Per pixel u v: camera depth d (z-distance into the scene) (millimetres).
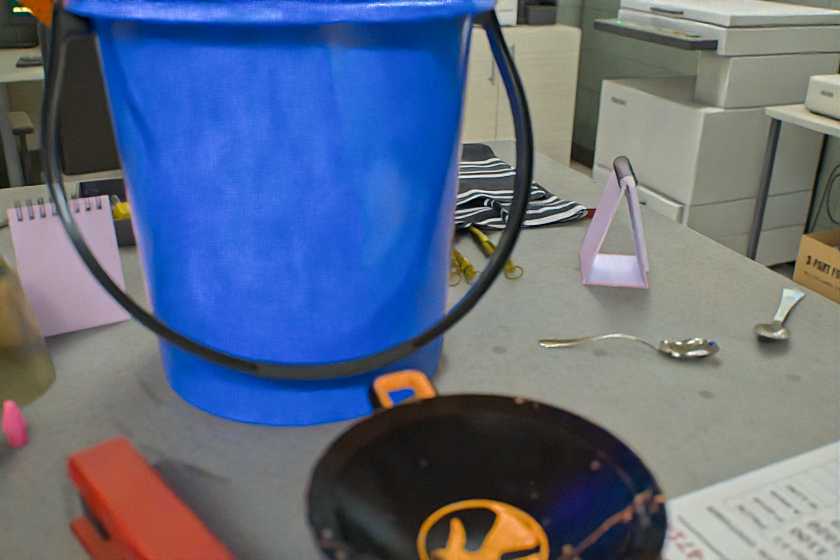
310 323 495
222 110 433
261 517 449
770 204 2868
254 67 420
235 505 458
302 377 488
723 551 428
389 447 421
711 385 585
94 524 420
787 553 427
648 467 390
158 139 456
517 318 680
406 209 492
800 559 423
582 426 425
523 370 602
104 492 384
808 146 2830
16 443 501
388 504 400
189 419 536
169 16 400
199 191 460
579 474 411
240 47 416
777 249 2974
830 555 425
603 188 1015
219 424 531
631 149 2967
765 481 483
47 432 518
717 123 2626
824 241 2566
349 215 470
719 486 479
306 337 499
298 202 457
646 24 2840
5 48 3101
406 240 503
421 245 516
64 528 437
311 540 433
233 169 448
